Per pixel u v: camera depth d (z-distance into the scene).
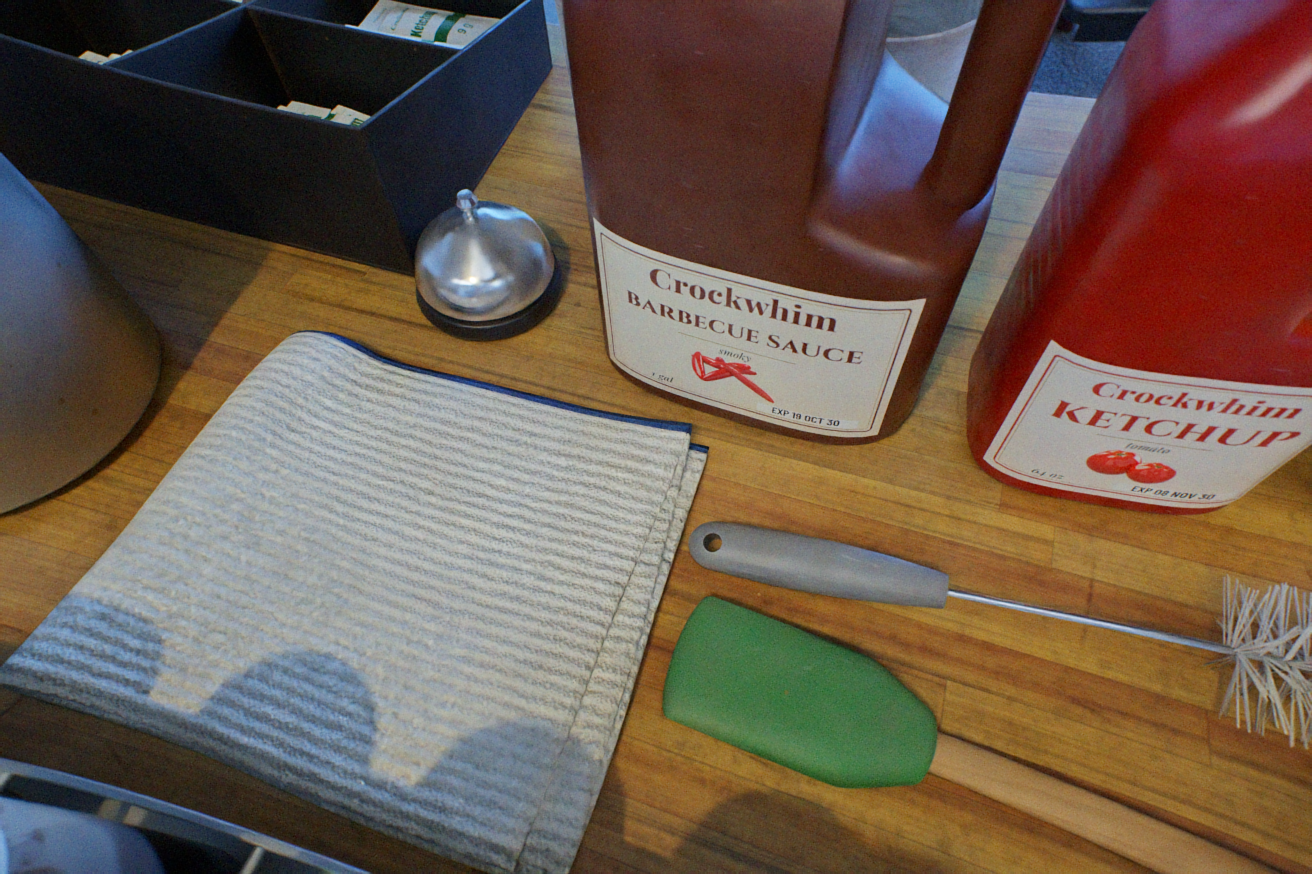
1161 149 0.254
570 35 0.292
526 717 0.333
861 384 0.365
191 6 0.524
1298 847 0.317
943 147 0.311
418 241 0.456
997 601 0.345
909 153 0.330
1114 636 0.356
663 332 0.382
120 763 0.349
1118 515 0.386
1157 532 0.381
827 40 0.249
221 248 0.510
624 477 0.390
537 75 0.574
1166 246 0.268
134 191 0.517
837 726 0.329
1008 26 0.269
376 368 0.437
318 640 0.356
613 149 0.313
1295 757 0.332
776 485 0.403
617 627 0.355
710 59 0.265
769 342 0.359
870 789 0.328
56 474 0.407
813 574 0.356
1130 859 0.311
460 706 0.337
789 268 0.321
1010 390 0.354
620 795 0.331
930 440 0.412
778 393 0.385
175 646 0.356
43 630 0.350
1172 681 0.346
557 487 0.390
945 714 0.342
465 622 0.358
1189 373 0.306
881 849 0.317
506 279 0.437
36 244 0.373
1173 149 0.251
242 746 0.333
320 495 0.395
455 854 0.319
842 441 0.404
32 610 0.388
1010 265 0.472
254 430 0.401
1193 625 0.358
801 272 0.320
